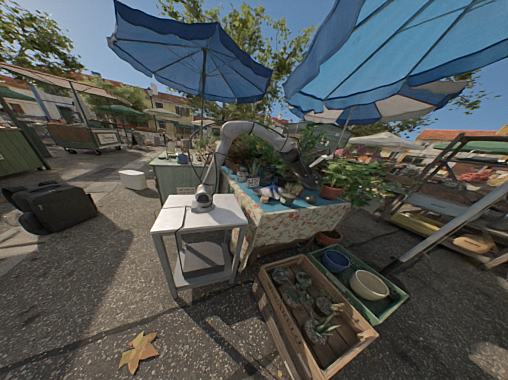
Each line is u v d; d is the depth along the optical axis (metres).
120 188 2.032
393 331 0.754
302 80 0.539
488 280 1.179
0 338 0.572
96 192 1.847
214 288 0.858
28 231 1.010
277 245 1.016
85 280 0.816
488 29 0.726
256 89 2.249
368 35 0.600
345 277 0.837
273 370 0.576
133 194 1.902
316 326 0.525
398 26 0.633
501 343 0.760
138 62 1.828
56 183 1.154
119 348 0.584
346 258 0.851
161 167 0.977
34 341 0.575
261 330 0.693
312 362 0.426
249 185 0.957
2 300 0.687
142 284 0.831
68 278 0.815
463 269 1.269
